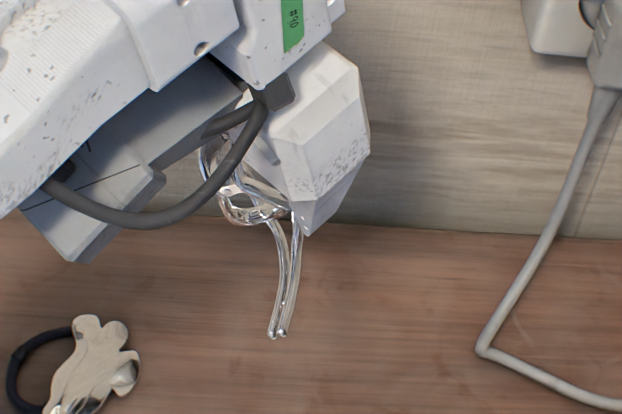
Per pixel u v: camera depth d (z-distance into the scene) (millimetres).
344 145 366
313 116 348
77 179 326
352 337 574
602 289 612
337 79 351
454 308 593
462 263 615
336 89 351
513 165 616
